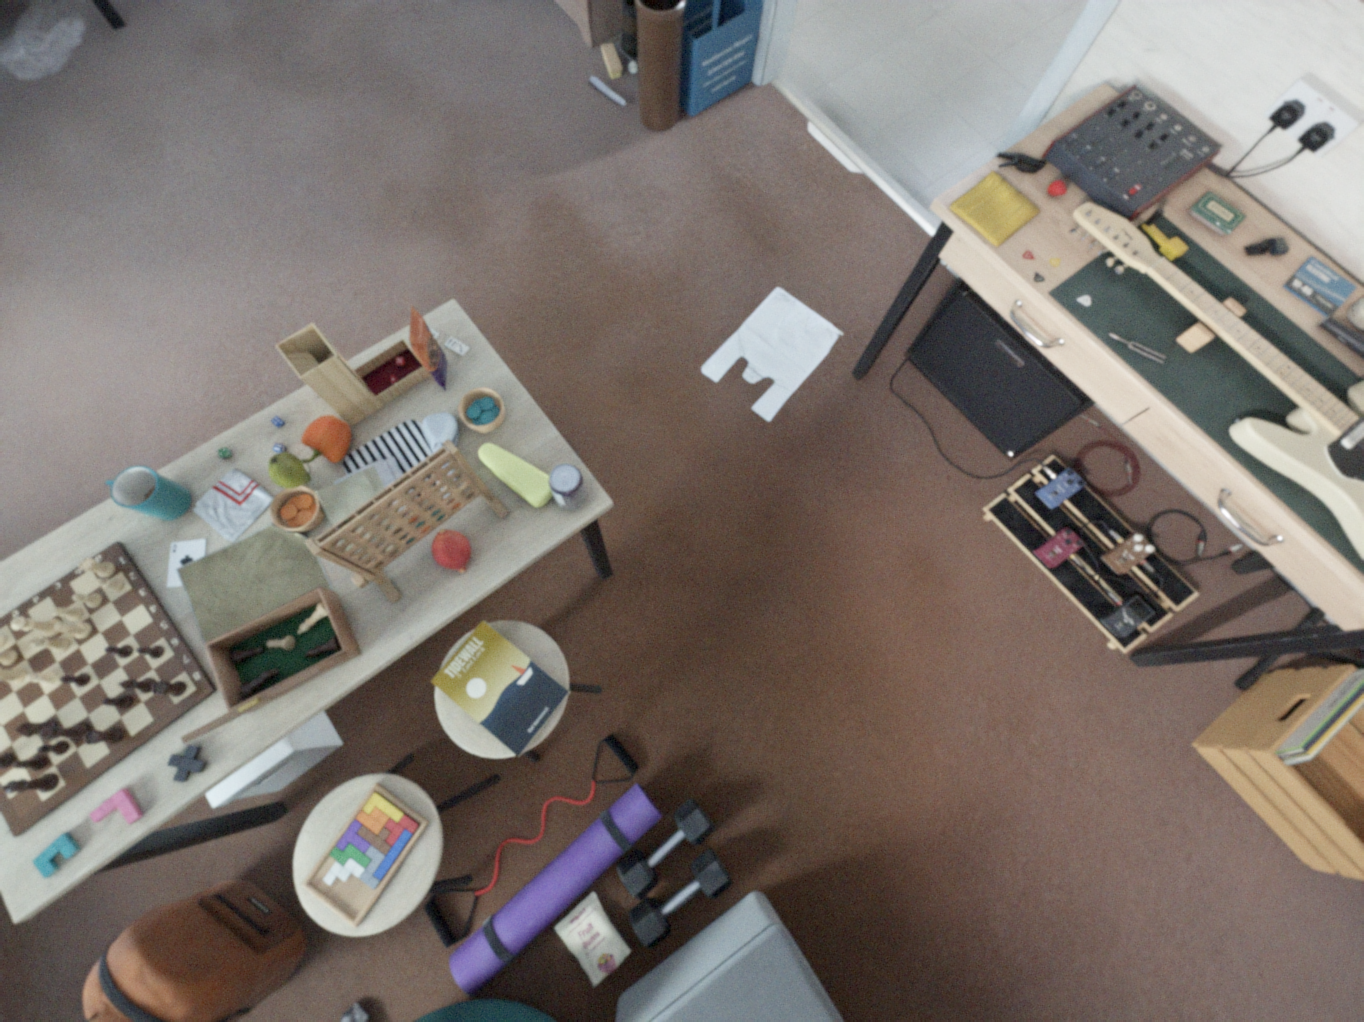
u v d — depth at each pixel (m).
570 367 2.234
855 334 2.281
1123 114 1.505
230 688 1.146
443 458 1.048
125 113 2.539
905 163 2.505
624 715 1.891
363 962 1.707
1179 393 1.345
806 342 2.268
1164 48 1.505
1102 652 1.960
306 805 1.815
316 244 2.371
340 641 1.153
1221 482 1.376
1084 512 2.025
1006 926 1.745
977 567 2.035
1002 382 1.956
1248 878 1.786
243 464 1.317
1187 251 1.449
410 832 1.368
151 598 1.222
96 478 2.097
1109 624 1.920
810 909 1.750
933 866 1.785
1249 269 1.440
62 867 1.101
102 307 2.282
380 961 1.708
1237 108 1.463
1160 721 1.903
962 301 1.896
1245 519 1.382
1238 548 2.043
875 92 2.609
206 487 1.302
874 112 2.579
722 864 1.749
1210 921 1.754
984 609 1.996
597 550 1.652
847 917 1.746
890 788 1.841
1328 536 1.257
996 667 1.944
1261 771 1.708
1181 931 1.746
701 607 1.988
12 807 1.115
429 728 1.877
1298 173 1.443
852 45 2.681
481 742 1.435
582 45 2.669
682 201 2.447
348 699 1.900
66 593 1.224
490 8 2.725
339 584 1.245
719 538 2.054
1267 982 1.713
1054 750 1.876
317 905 1.341
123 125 2.521
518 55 2.651
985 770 1.858
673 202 2.445
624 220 2.419
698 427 2.170
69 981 1.691
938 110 2.583
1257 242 1.461
